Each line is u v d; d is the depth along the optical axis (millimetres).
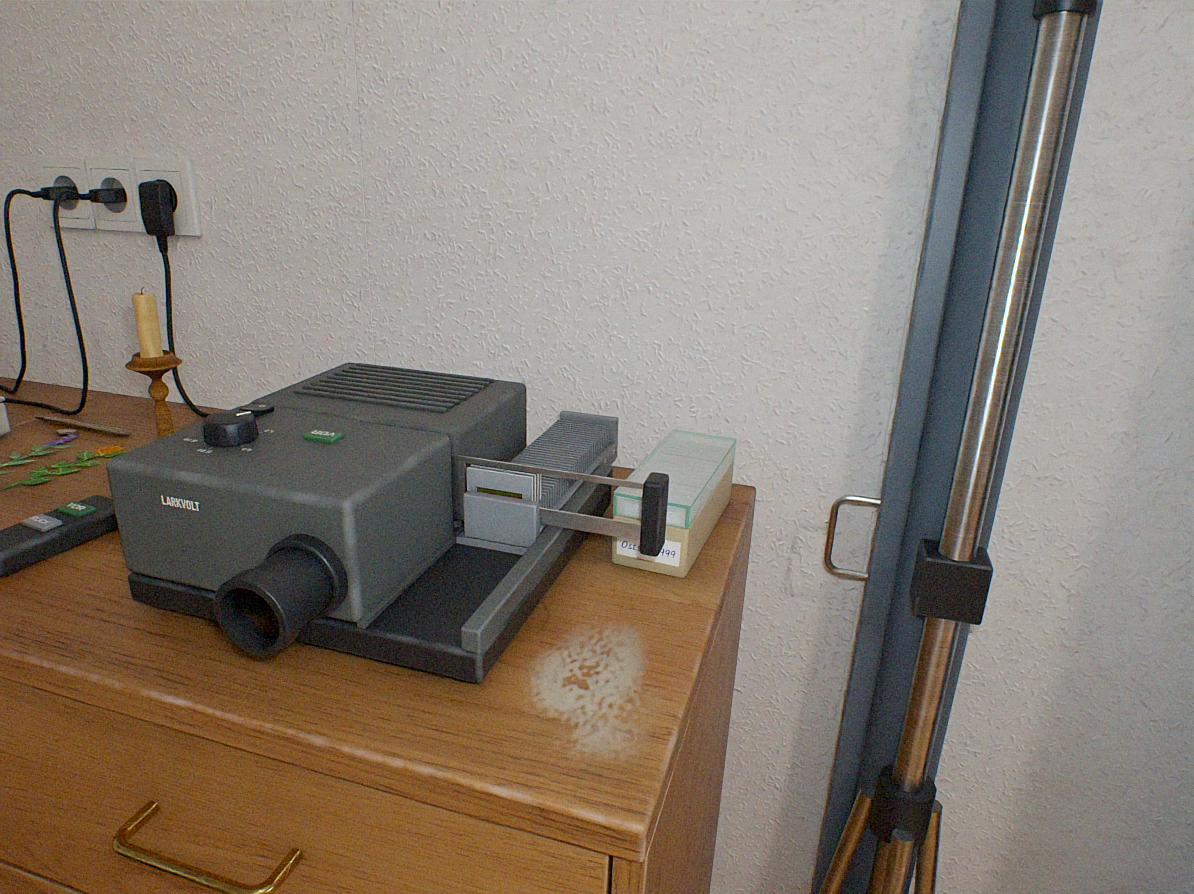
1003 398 553
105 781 515
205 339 921
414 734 432
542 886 422
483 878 434
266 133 808
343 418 586
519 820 399
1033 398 674
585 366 789
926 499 638
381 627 475
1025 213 515
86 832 544
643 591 581
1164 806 760
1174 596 692
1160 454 658
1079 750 767
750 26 644
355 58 753
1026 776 793
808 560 786
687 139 689
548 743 429
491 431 623
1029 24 521
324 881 478
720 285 722
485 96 729
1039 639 742
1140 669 723
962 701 787
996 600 742
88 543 621
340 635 480
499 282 786
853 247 677
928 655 623
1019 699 768
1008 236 525
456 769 409
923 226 655
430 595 511
